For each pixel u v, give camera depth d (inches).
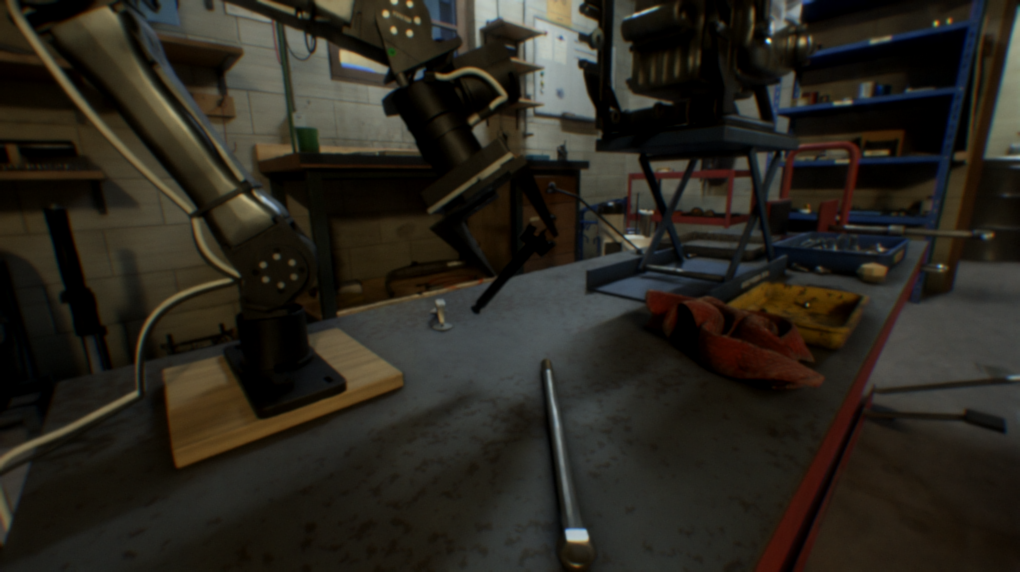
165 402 15.96
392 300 79.21
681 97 27.72
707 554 9.03
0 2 55.80
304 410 14.22
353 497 10.90
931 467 42.44
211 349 21.10
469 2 107.12
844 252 33.65
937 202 90.41
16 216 59.63
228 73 73.71
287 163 65.28
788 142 30.42
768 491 10.80
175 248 72.43
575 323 23.79
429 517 10.19
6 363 55.67
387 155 69.38
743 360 16.52
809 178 120.66
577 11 131.69
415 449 12.81
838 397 15.28
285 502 10.77
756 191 28.52
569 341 21.15
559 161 98.73
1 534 36.59
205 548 9.45
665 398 15.47
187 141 13.49
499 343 21.08
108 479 11.77
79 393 16.81
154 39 13.64
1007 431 48.05
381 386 16.05
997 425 38.15
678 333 21.12
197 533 9.86
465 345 20.92
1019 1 90.30
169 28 67.56
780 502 10.42
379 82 95.04
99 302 66.92
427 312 26.41
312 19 14.10
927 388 46.88
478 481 11.38
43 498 11.10
